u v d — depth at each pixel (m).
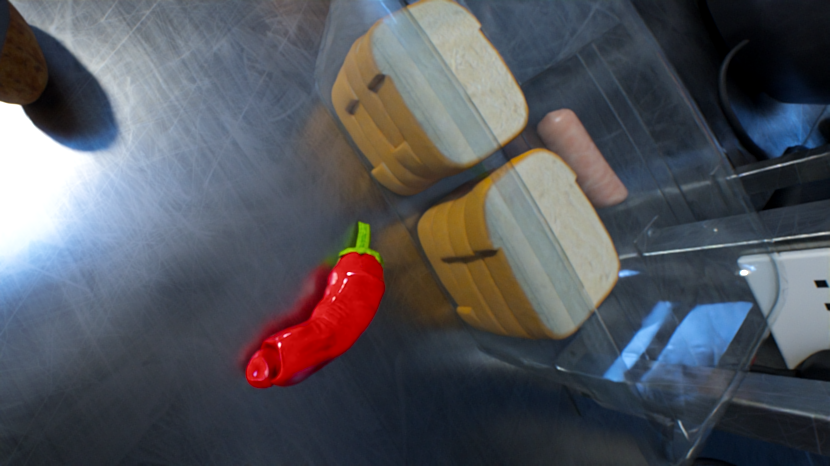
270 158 0.194
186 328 0.174
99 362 0.164
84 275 0.168
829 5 0.220
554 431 0.205
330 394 0.182
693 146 0.275
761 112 0.312
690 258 0.210
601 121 0.253
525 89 0.240
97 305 0.168
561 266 0.156
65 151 0.175
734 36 0.285
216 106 0.193
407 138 0.162
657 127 0.267
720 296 0.204
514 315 0.161
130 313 0.170
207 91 0.193
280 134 0.197
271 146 0.195
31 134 0.173
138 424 0.163
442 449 0.189
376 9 0.225
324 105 0.205
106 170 0.177
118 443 0.160
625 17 0.282
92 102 0.181
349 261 0.165
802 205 0.172
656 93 0.274
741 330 0.201
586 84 0.256
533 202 0.159
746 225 0.190
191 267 0.178
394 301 0.196
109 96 0.183
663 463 0.219
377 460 0.181
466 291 0.183
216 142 0.190
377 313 0.193
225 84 0.196
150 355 0.169
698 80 0.293
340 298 0.159
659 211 0.252
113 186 0.177
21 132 0.172
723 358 0.218
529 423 0.202
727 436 0.236
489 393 0.199
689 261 0.212
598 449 0.209
